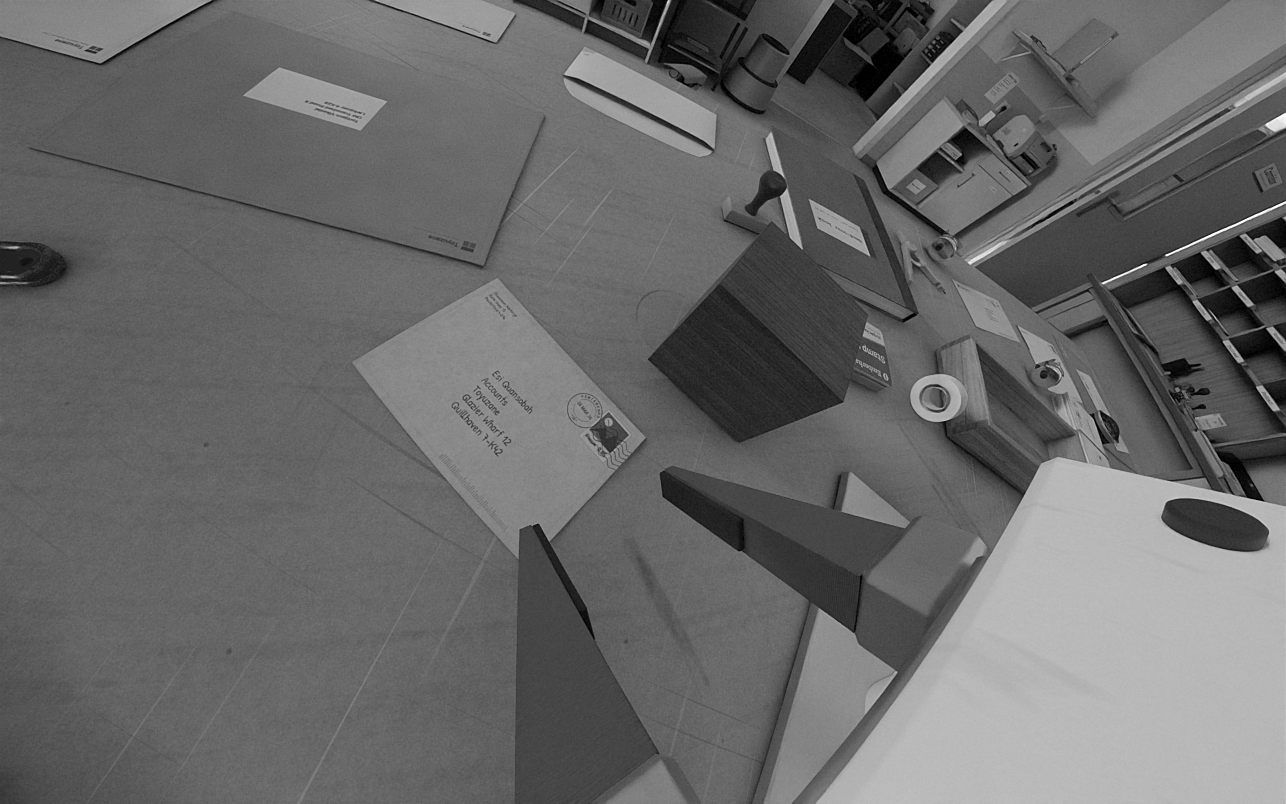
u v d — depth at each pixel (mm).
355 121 265
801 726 197
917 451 367
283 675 135
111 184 180
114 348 154
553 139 349
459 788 141
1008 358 596
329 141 249
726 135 496
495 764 150
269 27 274
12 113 170
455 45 361
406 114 289
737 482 266
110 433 142
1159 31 1838
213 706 122
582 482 222
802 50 3228
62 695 104
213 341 175
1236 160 1310
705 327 220
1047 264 2070
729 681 205
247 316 186
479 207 275
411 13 359
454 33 370
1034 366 600
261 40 264
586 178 341
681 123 446
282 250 208
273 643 138
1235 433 1410
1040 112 2433
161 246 180
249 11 276
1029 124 2324
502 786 147
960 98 2493
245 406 170
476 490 198
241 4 276
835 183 518
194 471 151
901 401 392
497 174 297
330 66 280
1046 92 2310
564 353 254
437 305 235
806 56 3267
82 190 173
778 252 229
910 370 427
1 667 99
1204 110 1711
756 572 242
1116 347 1949
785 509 75
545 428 228
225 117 223
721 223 393
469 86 339
